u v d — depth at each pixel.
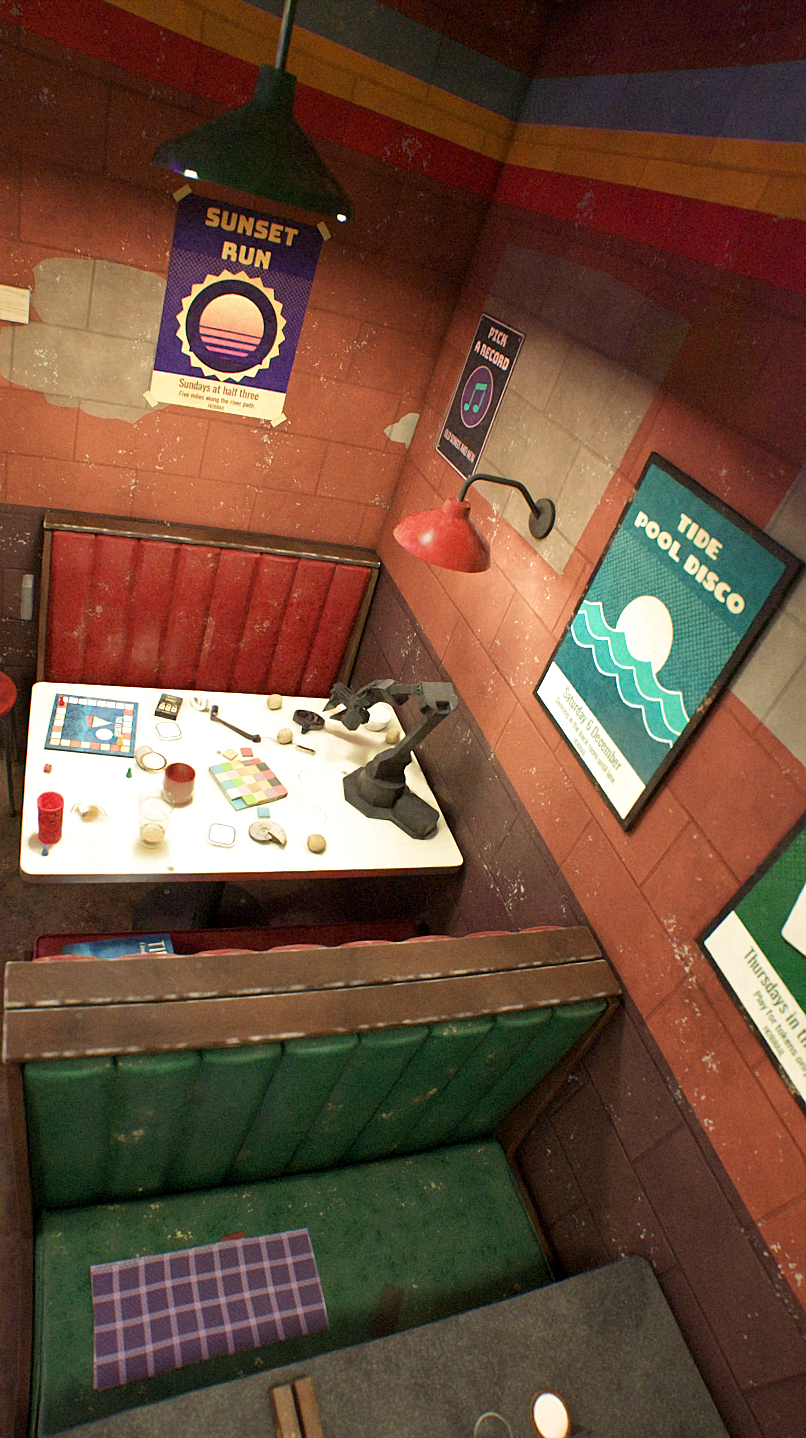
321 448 2.489
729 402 1.299
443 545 1.709
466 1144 1.772
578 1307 1.261
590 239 1.665
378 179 1.975
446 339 2.334
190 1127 1.327
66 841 1.750
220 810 1.981
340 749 2.325
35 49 1.601
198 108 1.754
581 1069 1.617
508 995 1.410
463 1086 1.534
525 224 1.921
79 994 1.158
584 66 1.688
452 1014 1.342
